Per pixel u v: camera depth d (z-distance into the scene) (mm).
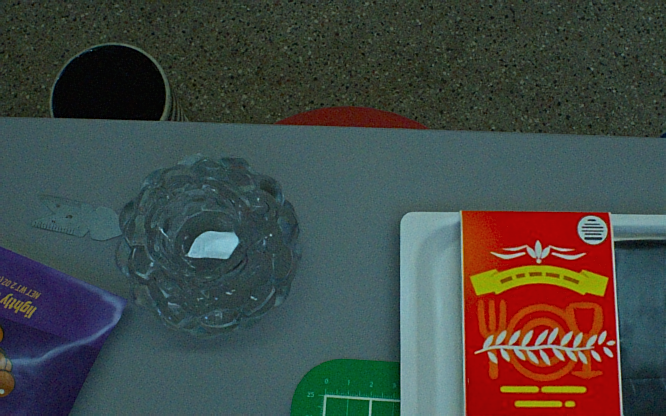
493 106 1327
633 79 1339
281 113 1322
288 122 848
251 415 506
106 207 530
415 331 497
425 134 543
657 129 1322
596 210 534
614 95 1333
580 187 537
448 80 1335
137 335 515
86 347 487
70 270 523
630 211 534
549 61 1344
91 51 1087
